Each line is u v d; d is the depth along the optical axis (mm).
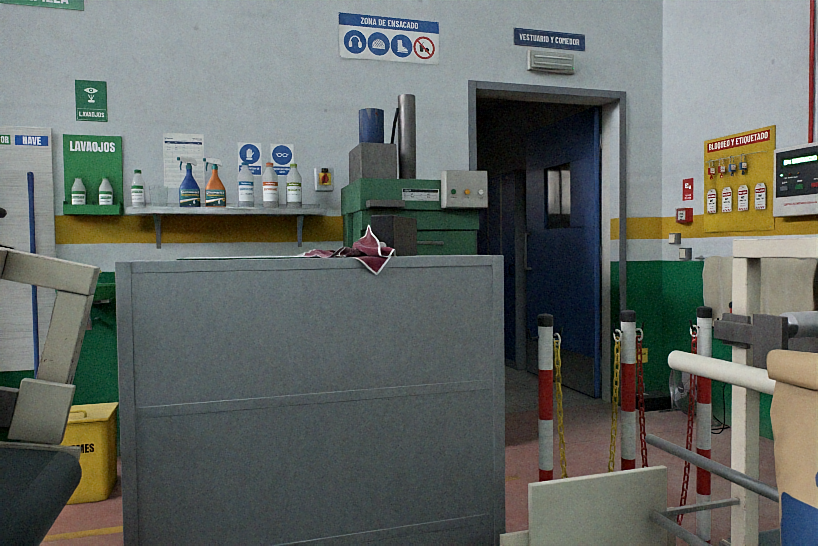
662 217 4253
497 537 1495
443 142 3775
